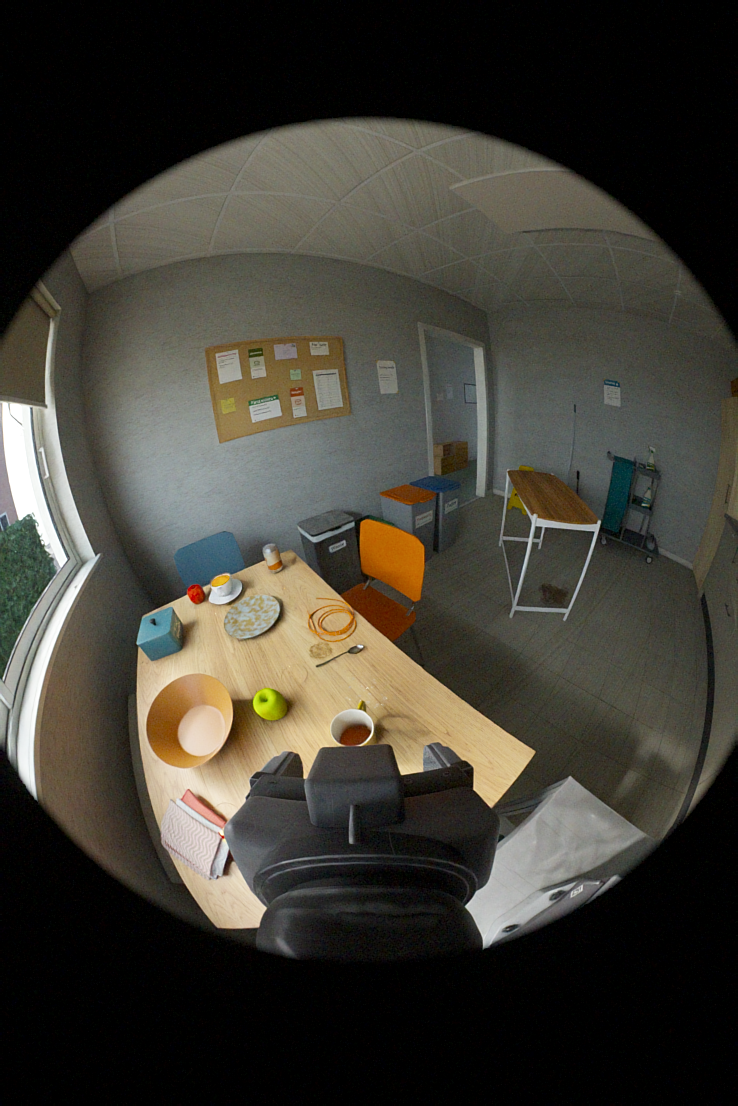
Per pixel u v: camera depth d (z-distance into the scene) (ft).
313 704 1.741
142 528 4.016
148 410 3.361
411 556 3.538
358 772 0.208
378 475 7.385
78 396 2.017
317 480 6.281
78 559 2.245
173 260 1.909
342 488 6.803
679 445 3.780
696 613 2.883
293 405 5.177
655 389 3.812
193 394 3.836
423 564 3.379
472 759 1.208
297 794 0.231
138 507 3.847
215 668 2.037
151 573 4.367
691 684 1.642
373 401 6.421
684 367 2.171
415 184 1.184
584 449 7.427
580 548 6.955
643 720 1.943
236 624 2.549
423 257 4.014
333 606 2.748
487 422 9.928
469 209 1.684
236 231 1.924
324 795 0.177
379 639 2.287
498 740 1.280
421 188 1.284
